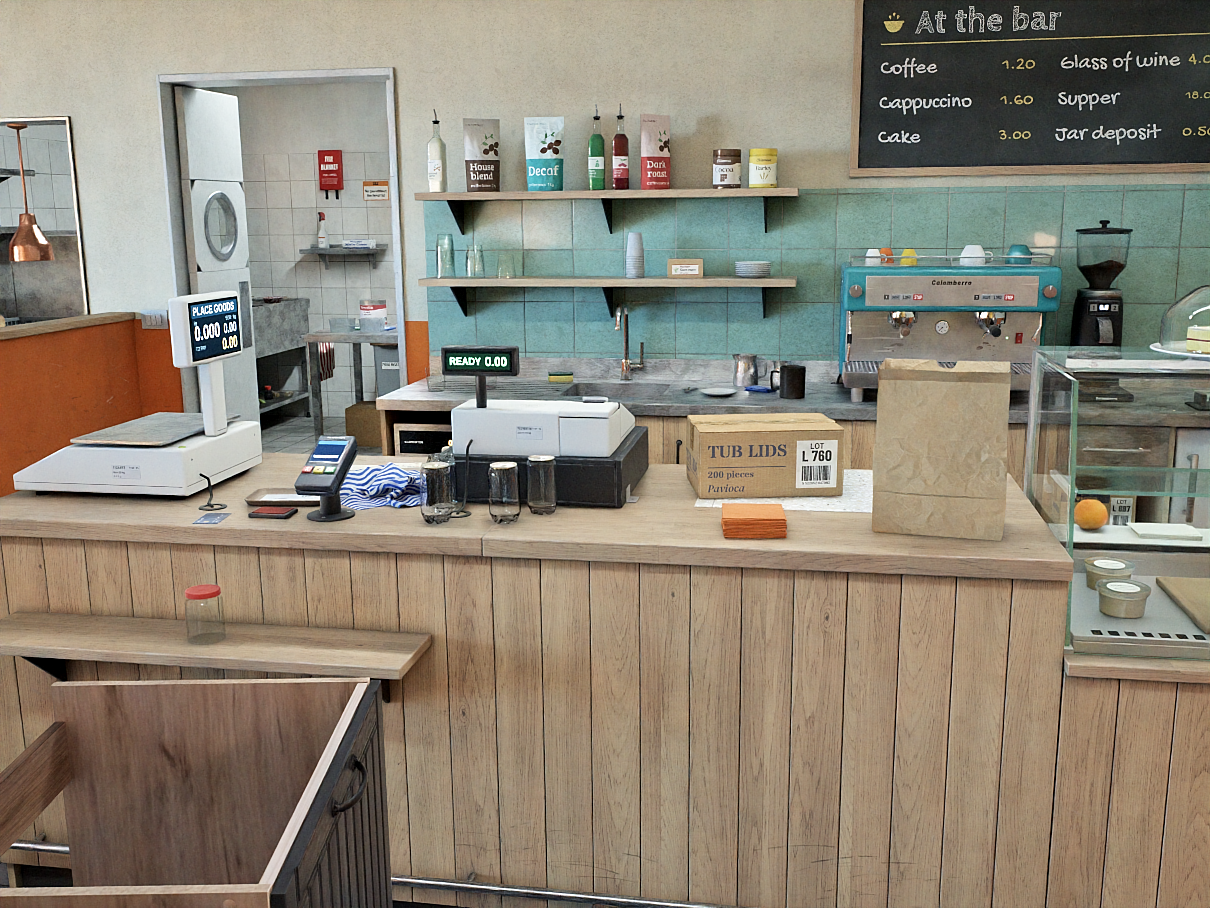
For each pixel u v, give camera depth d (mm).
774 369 4297
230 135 5179
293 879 1306
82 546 2484
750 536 2267
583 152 4472
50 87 4796
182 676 2505
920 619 2199
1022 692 2193
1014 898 2278
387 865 1892
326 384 9128
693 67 4339
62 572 2505
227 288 5189
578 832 2415
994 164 4205
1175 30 4016
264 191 8898
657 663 2310
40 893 1271
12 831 1678
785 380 4059
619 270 4530
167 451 2571
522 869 2456
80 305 6536
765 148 4185
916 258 3977
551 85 4442
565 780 2396
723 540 2249
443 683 2400
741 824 2348
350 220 8826
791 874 2350
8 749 2622
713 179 4271
